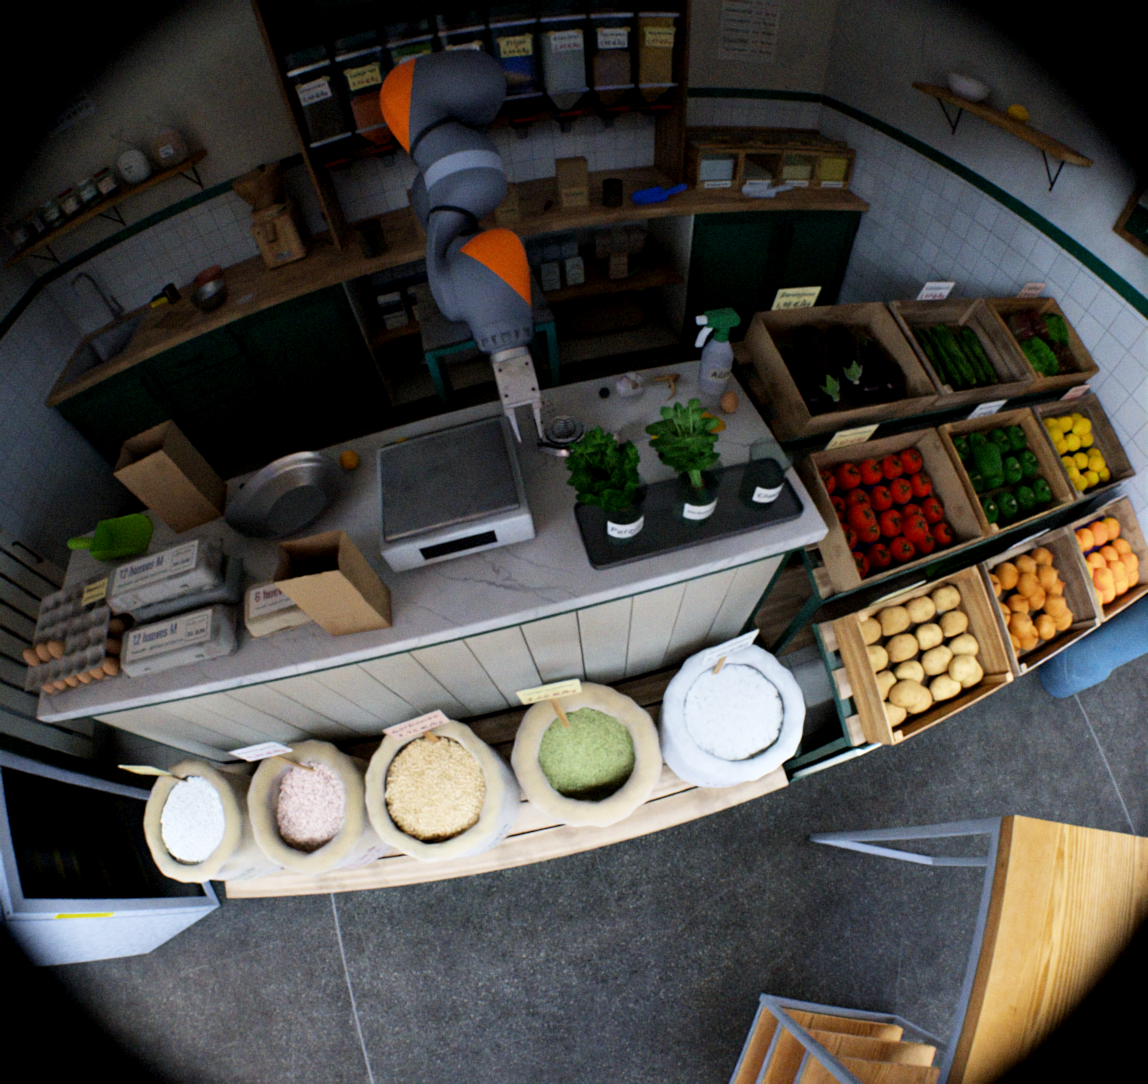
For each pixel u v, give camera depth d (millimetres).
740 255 2101
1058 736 1451
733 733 1174
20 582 1329
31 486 1508
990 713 1548
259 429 2225
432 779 1130
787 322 1137
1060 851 539
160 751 1654
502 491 915
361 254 1792
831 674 1098
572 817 1106
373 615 859
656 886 1397
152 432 913
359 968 1270
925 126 1413
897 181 1692
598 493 783
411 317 2174
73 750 1393
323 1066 1075
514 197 1719
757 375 2505
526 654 1209
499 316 753
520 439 846
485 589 937
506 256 727
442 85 637
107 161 1320
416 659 1099
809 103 1888
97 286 1682
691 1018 1160
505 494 911
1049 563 1090
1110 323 1037
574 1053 1122
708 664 1235
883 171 1740
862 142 1771
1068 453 1193
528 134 1874
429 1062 1106
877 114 1608
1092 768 1357
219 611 861
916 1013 1056
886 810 1435
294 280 1749
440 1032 1163
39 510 1543
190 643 827
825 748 1181
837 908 1291
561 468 1069
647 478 1043
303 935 1320
